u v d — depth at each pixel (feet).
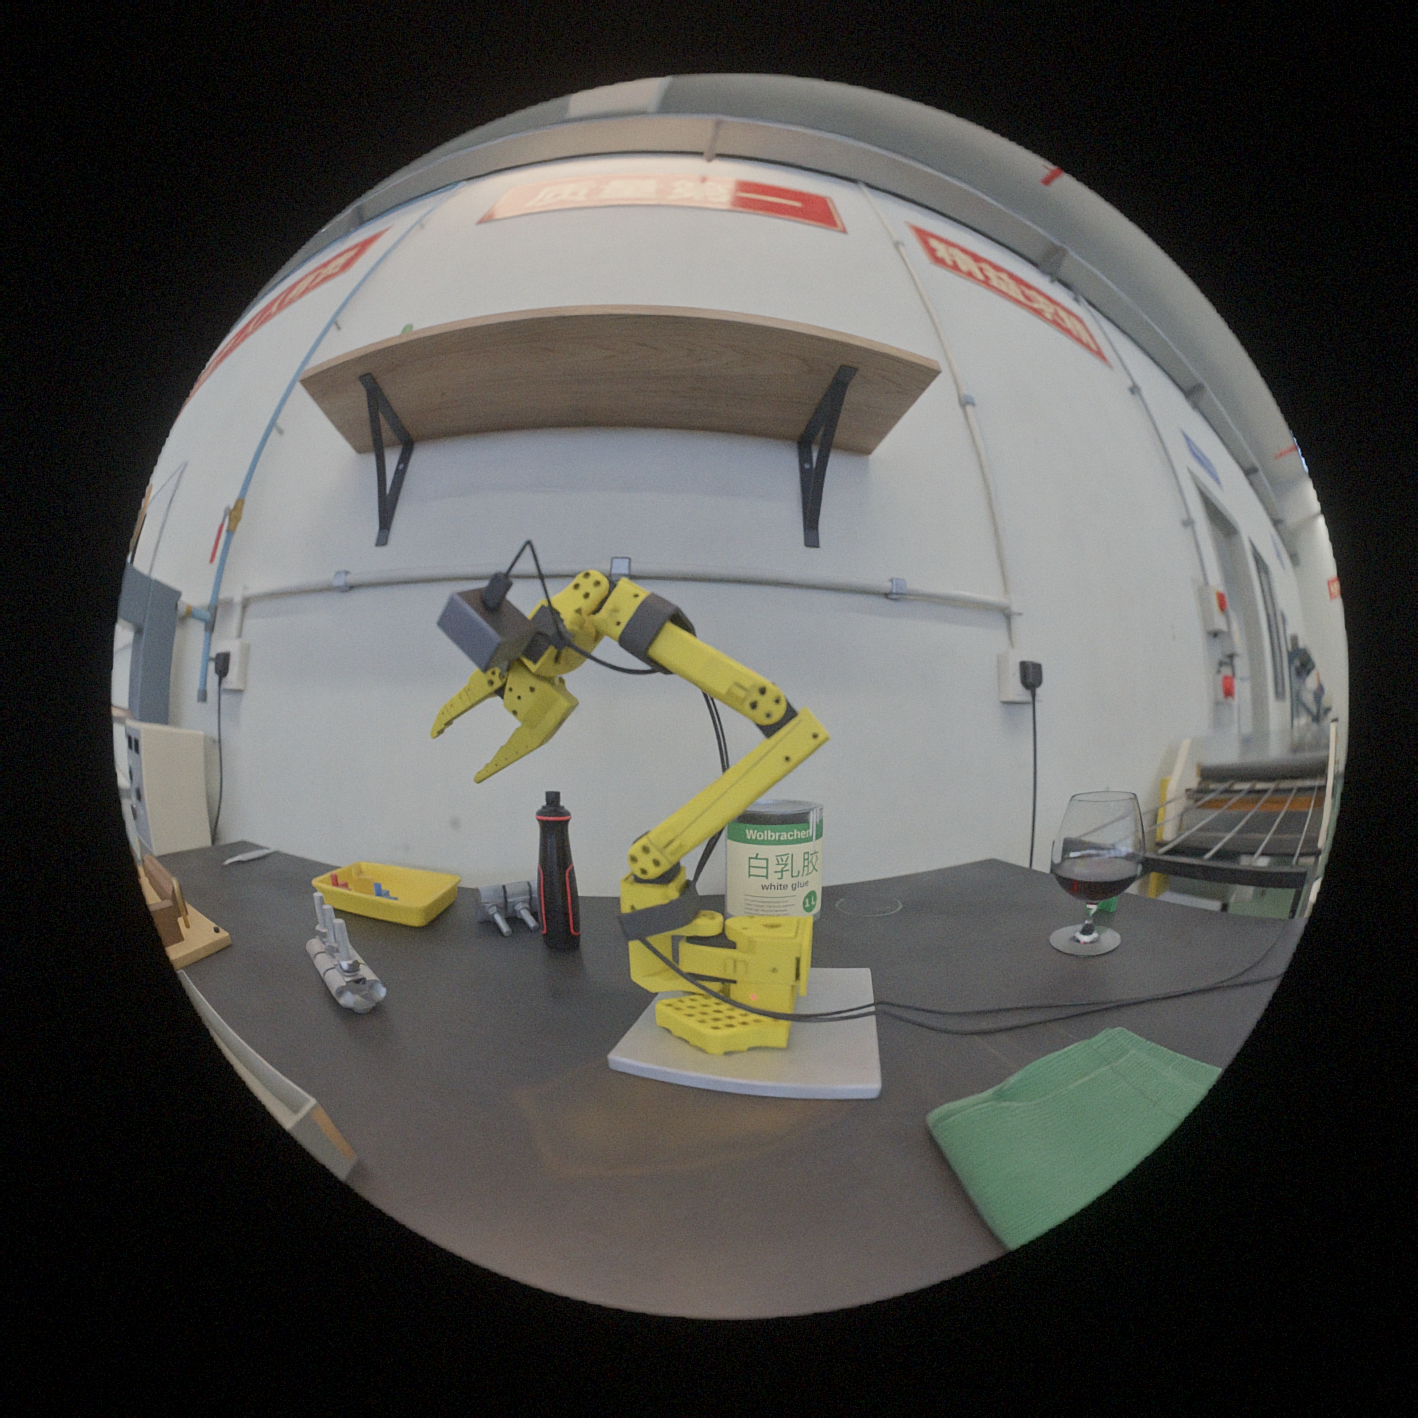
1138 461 3.083
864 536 2.262
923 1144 0.441
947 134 1.789
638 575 1.993
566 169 2.276
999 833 2.265
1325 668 5.404
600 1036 0.824
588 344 1.457
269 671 1.618
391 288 1.868
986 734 2.295
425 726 1.801
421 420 1.700
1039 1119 0.370
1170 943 0.774
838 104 1.737
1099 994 0.714
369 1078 0.439
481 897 1.361
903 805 2.166
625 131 1.949
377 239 1.799
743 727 2.060
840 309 2.459
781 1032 0.756
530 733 0.997
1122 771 2.531
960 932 1.325
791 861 1.528
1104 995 0.700
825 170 2.753
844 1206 0.331
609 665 0.947
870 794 2.139
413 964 0.964
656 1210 0.334
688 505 2.110
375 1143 0.271
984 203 2.592
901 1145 0.452
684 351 1.556
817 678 2.142
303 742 1.646
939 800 2.206
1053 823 2.352
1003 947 1.143
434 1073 0.546
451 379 1.478
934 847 2.180
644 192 2.327
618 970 1.173
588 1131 0.505
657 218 2.319
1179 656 2.857
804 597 2.168
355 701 1.734
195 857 0.891
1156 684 2.715
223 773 1.469
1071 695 2.460
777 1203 0.355
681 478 2.117
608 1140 0.490
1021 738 2.343
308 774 1.638
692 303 2.251
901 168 2.427
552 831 1.311
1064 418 2.822
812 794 2.088
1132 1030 0.512
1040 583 2.488
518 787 1.861
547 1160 0.407
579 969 1.152
